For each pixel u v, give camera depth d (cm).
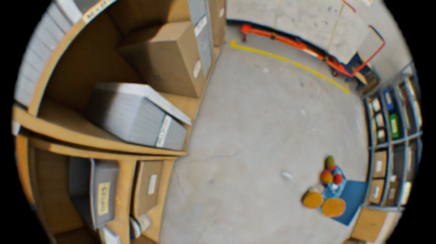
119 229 27.3
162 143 48.4
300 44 89.7
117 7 24.8
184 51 43.5
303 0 52.3
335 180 58.8
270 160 80.4
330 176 62.8
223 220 69.5
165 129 48.8
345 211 39.6
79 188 24.8
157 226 59.7
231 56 107.6
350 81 99.6
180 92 80.5
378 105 54.7
